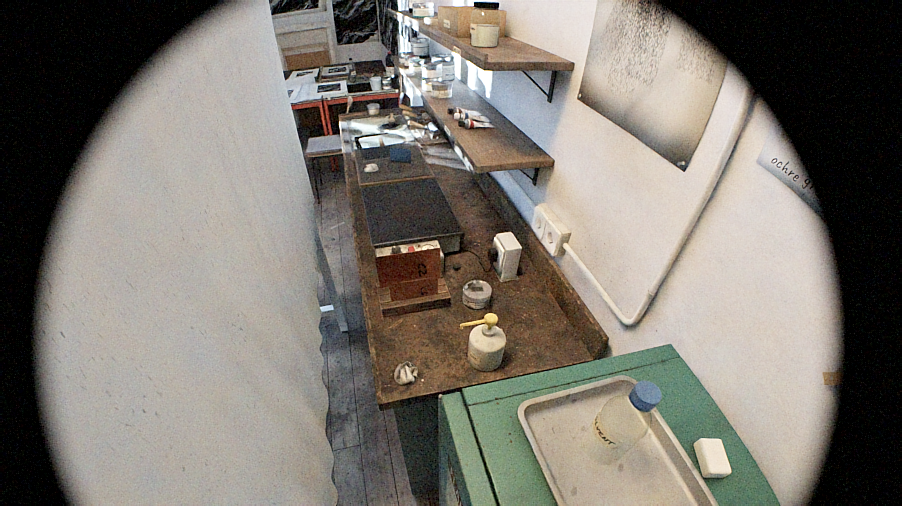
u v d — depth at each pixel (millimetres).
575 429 579
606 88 740
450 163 1793
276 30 3782
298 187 1112
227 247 434
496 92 1318
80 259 176
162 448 227
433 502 1586
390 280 1108
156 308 252
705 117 525
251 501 346
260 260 555
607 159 809
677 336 711
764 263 492
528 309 1112
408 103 2856
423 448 1217
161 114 292
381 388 929
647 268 761
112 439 183
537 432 577
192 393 284
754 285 518
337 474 1669
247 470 350
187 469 252
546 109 1012
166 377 249
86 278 180
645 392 426
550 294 1156
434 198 1367
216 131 448
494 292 1164
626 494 509
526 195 1245
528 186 1240
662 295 732
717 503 467
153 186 265
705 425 581
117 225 211
